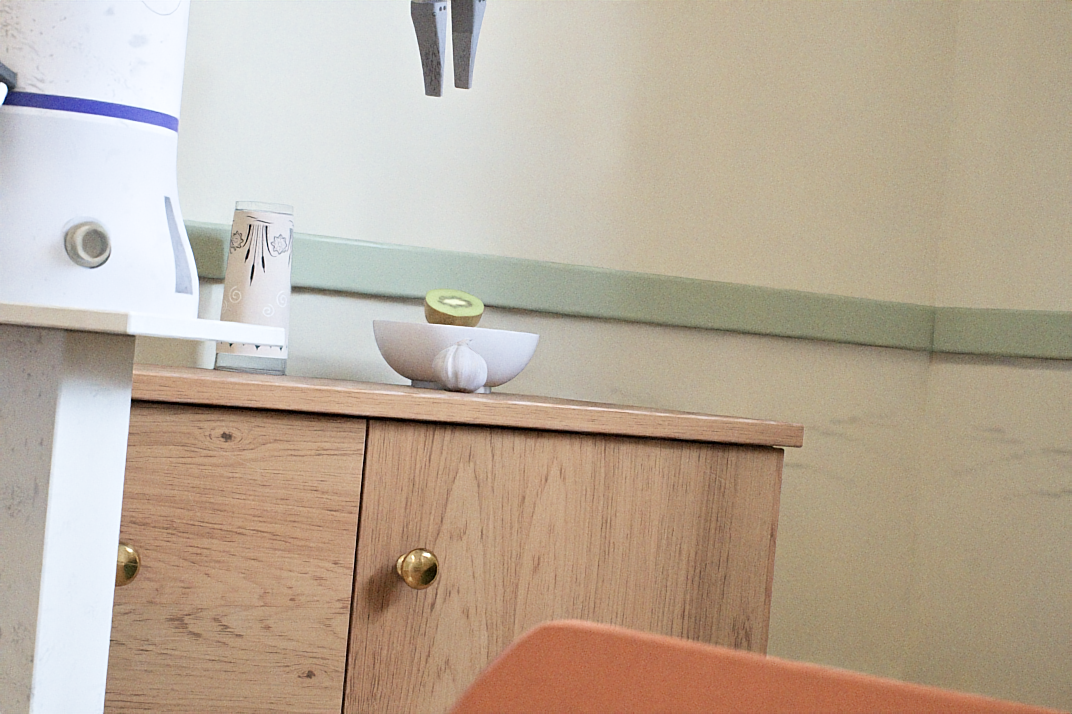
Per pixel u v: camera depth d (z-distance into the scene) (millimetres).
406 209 2496
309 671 1914
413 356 2282
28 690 1350
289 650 1905
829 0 2773
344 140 2455
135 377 1815
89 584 1410
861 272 2813
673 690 875
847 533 2817
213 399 1849
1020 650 2701
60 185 1334
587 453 2044
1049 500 2681
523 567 2015
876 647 2847
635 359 2652
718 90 2696
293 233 2412
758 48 2723
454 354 2194
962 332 2800
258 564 1888
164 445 1842
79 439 1380
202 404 1879
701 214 2691
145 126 1371
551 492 2026
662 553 2088
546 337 2591
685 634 2104
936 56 2859
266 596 1892
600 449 2050
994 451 2764
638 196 2646
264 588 1891
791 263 2759
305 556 1909
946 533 2823
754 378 2738
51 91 1336
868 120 2809
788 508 2771
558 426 2013
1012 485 2734
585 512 2045
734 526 2127
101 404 1406
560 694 909
